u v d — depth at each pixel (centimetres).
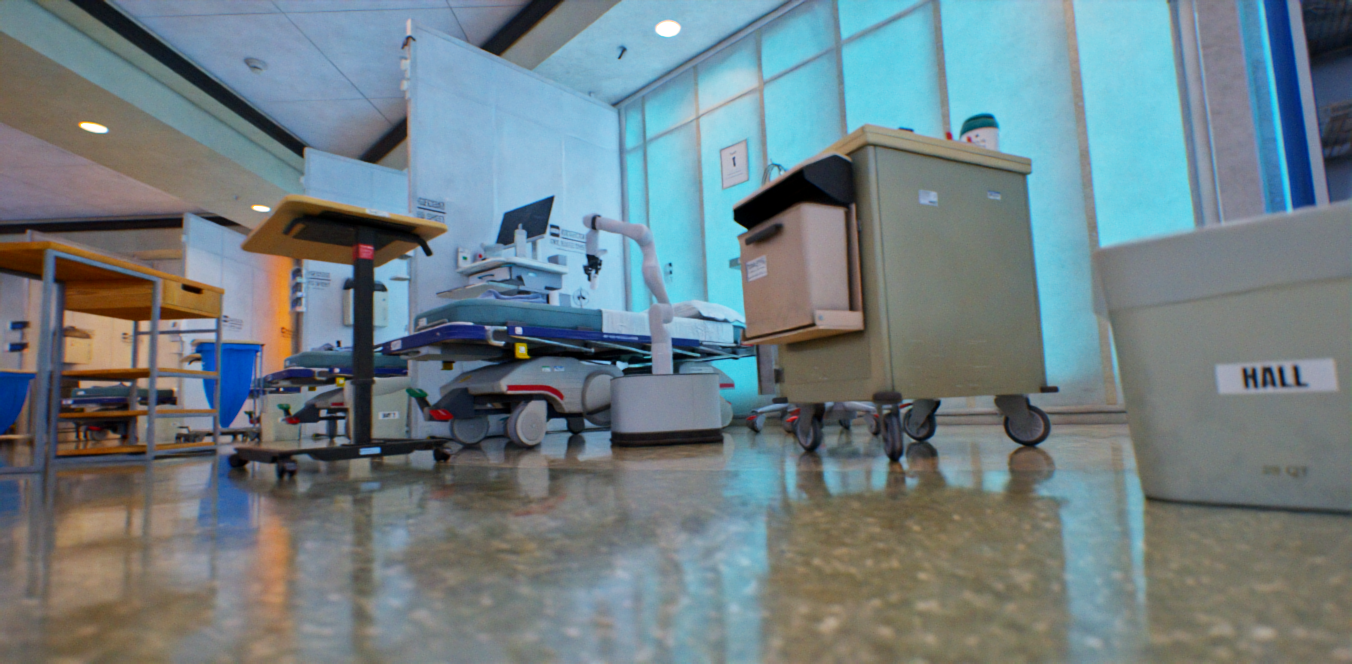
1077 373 268.5
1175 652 37.5
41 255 259.2
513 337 250.8
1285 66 186.9
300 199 181.6
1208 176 239.2
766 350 195.7
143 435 650.4
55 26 417.1
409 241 218.4
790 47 384.7
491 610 50.9
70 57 427.0
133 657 43.9
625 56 439.1
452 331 228.8
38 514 120.5
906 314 155.5
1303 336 75.4
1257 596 46.6
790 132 382.5
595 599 52.6
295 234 213.9
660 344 264.9
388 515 101.4
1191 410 83.1
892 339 152.5
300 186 697.1
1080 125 270.7
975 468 130.3
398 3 450.3
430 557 70.5
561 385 270.6
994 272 172.1
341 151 696.8
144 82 488.4
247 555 75.7
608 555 67.9
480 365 389.0
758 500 100.8
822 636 42.4
